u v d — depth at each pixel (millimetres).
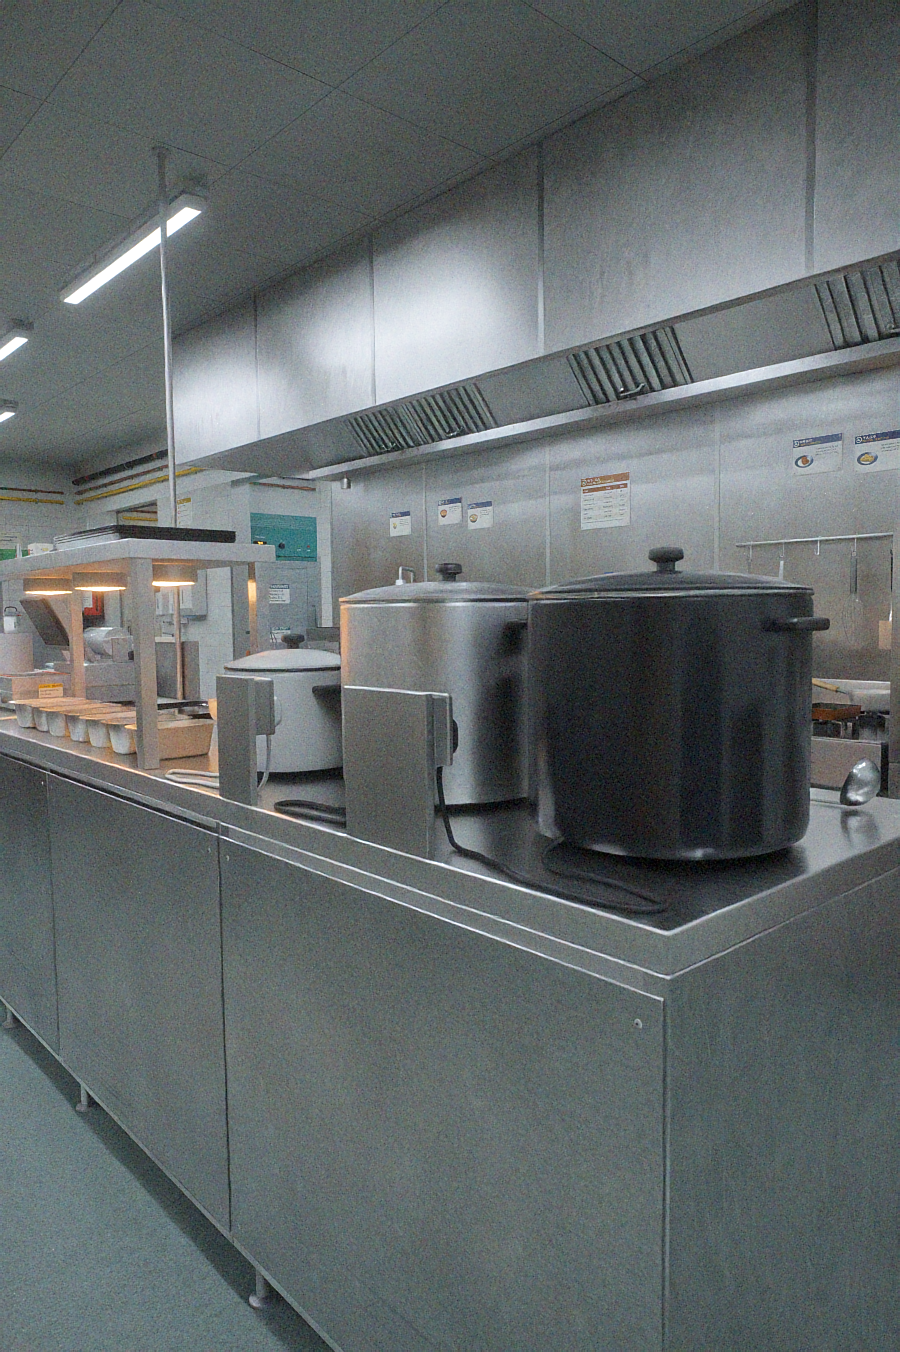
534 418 4087
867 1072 1071
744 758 954
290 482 7888
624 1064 821
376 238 3482
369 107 2650
